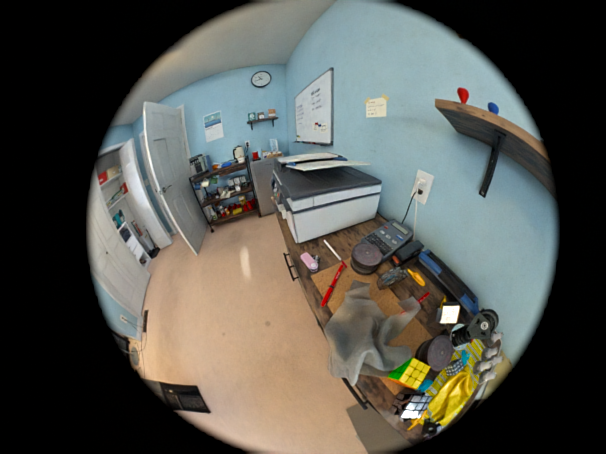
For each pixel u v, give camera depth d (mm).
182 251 1283
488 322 81
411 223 485
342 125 661
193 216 1334
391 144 443
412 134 340
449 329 187
